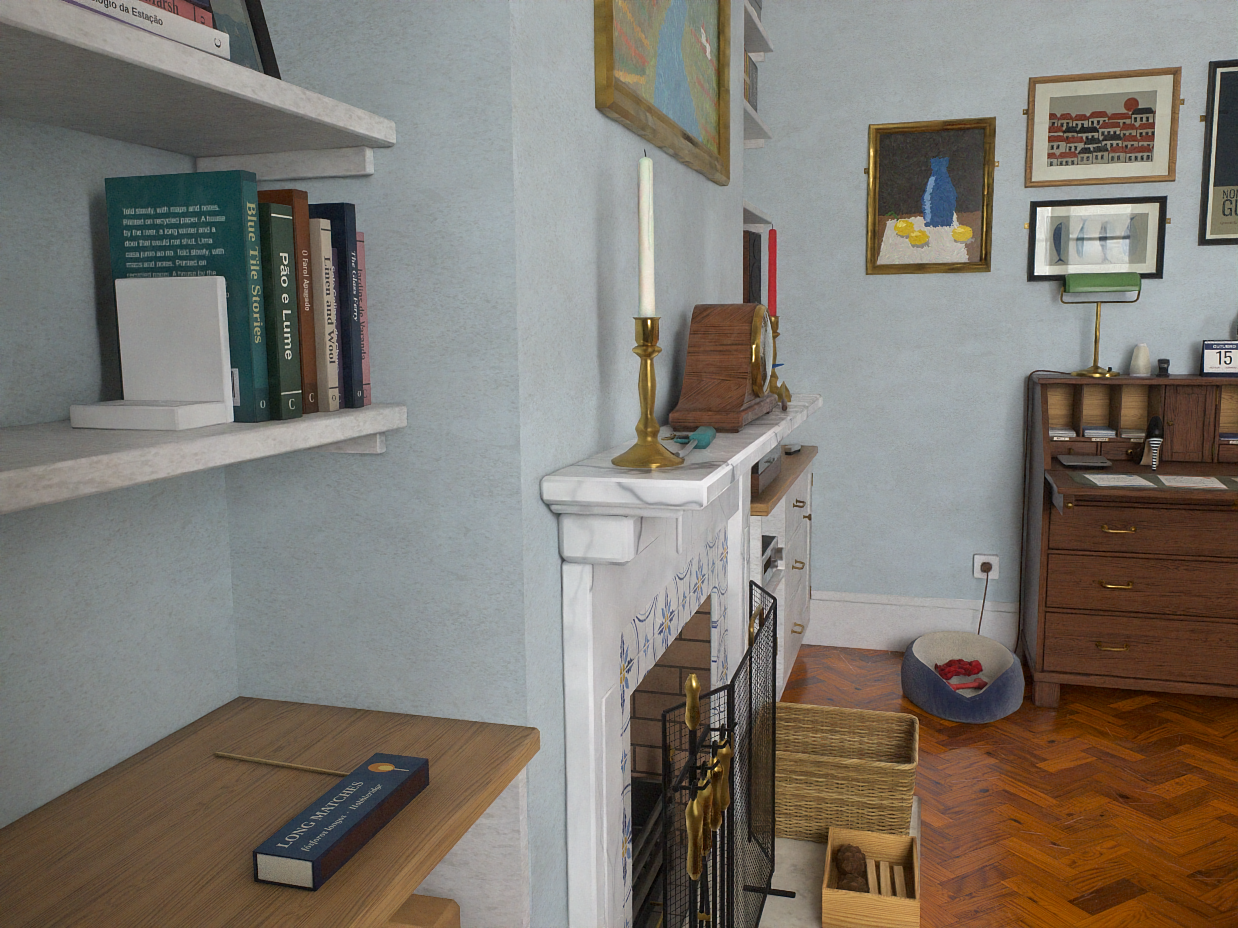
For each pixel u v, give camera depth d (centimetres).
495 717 123.8
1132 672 318.3
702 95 203.6
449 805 102.5
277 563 129.6
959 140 356.0
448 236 117.3
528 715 122.9
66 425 99.6
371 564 125.8
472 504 120.9
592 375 143.1
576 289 135.6
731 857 171.0
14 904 85.8
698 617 230.5
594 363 143.8
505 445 118.7
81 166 106.8
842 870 219.5
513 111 113.6
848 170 368.2
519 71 115.0
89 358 108.5
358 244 116.2
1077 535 317.5
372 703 128.4
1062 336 355.6
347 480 125.2
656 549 165.8
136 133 107.4
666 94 176.1
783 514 312.3
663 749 155.3
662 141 169.5
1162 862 234.5
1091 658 321.1
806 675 359.3
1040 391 333.7
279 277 100.9
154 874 90.3
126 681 114.8
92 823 99.6
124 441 85.4
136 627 116.1
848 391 378.4
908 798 231.2
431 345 119.7
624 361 158.2
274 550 129.5
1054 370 357.8
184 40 90.1
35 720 103.1
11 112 96.1
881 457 378.2
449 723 123.3
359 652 127.9
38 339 102.2
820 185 371.5
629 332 160.4
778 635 317.7
